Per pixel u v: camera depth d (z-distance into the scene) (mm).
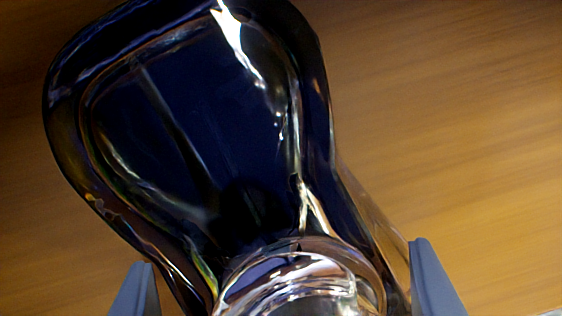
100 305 230
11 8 192
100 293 228
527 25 217
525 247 247
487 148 230
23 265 220
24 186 211
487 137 229
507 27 216
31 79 200
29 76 200
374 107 219
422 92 220
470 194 236
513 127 229
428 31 213
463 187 234
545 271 252
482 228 241
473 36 216
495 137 229
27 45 196
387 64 215
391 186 230
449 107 223
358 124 220
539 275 252
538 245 248
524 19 216
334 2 205
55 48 198
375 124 221
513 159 233
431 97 221
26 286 223
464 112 224
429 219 237
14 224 215
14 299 224
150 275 179
